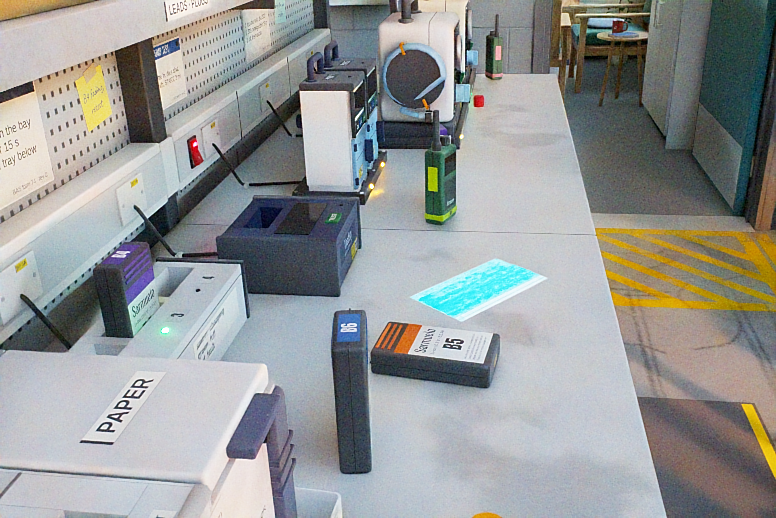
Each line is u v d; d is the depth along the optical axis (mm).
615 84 6371
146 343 791
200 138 1387
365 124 1461
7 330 863
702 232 3486
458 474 710
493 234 1226
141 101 1203
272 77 1799
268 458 408
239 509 365
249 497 379
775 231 3472
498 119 1885
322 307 1018
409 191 1425
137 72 1184
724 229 3504
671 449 2110
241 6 1141
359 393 677
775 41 3254
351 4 3193
